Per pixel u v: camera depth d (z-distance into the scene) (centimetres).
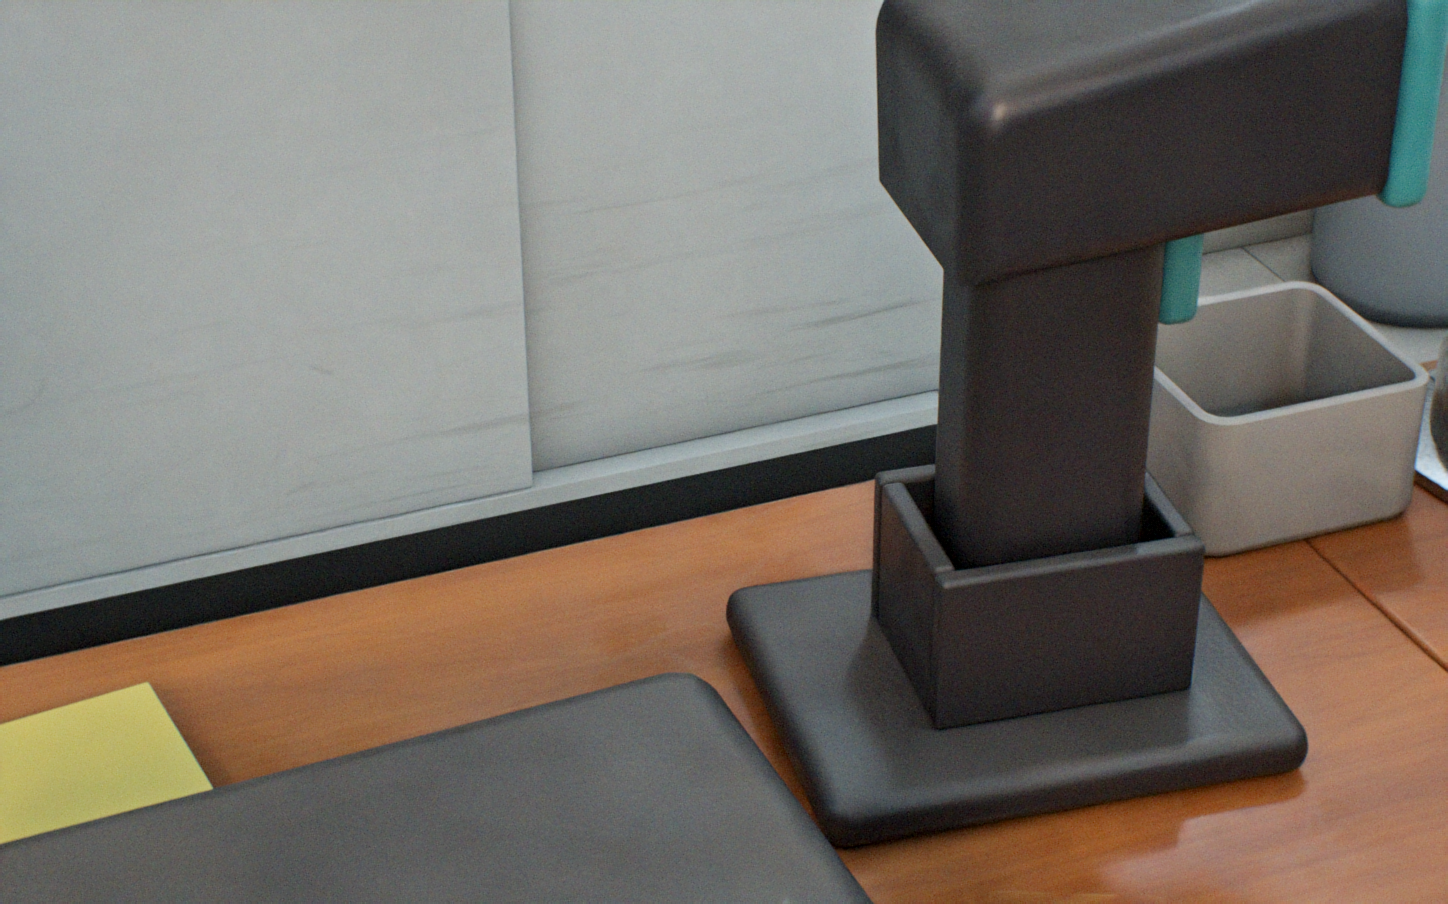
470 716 60.3
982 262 51.2
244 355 209.1
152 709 58.5
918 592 57.4
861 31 218.5
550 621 63.5
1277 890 54.9
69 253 199.7
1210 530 65.0
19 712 60.5
